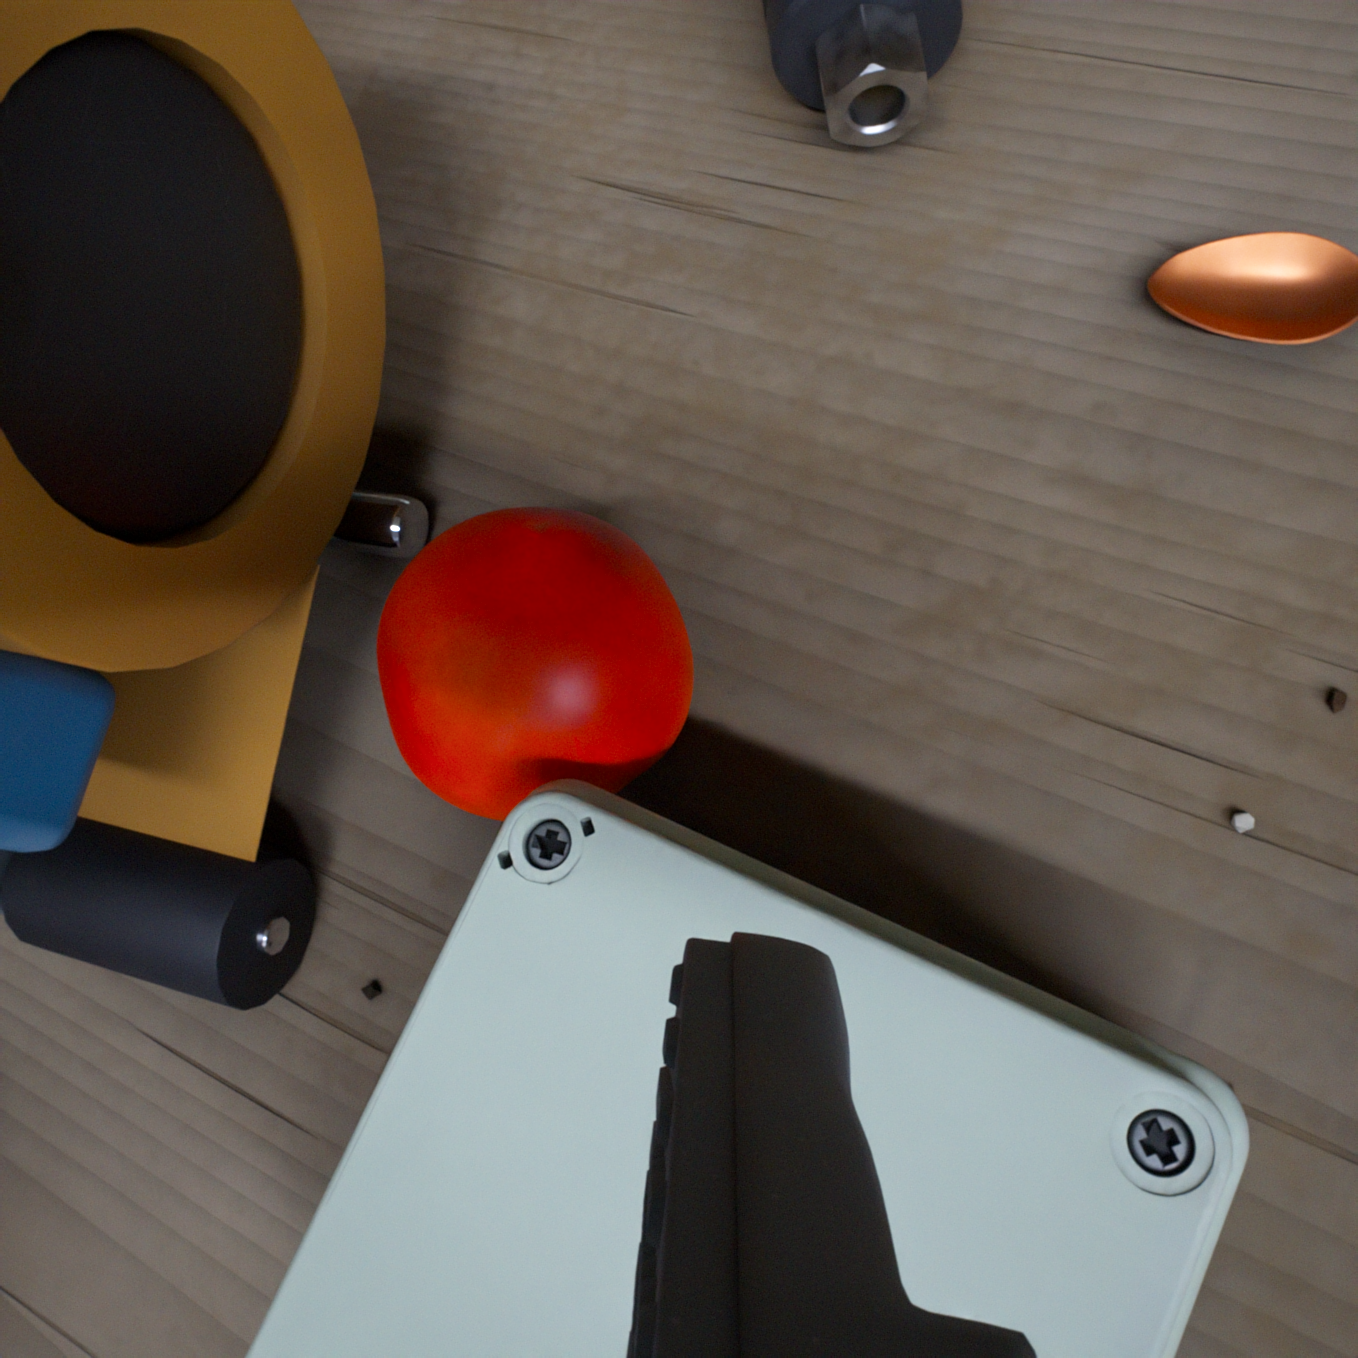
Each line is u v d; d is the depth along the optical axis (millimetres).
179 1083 240
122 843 228
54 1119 245
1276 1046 190
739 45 273
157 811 231
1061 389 230
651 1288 53
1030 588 221
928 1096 150
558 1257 157
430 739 190
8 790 179
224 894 216
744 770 226
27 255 160
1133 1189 141
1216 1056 192
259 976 226
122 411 180
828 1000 78
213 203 191
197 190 187
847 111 235
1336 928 192
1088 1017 156
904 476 234
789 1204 55
